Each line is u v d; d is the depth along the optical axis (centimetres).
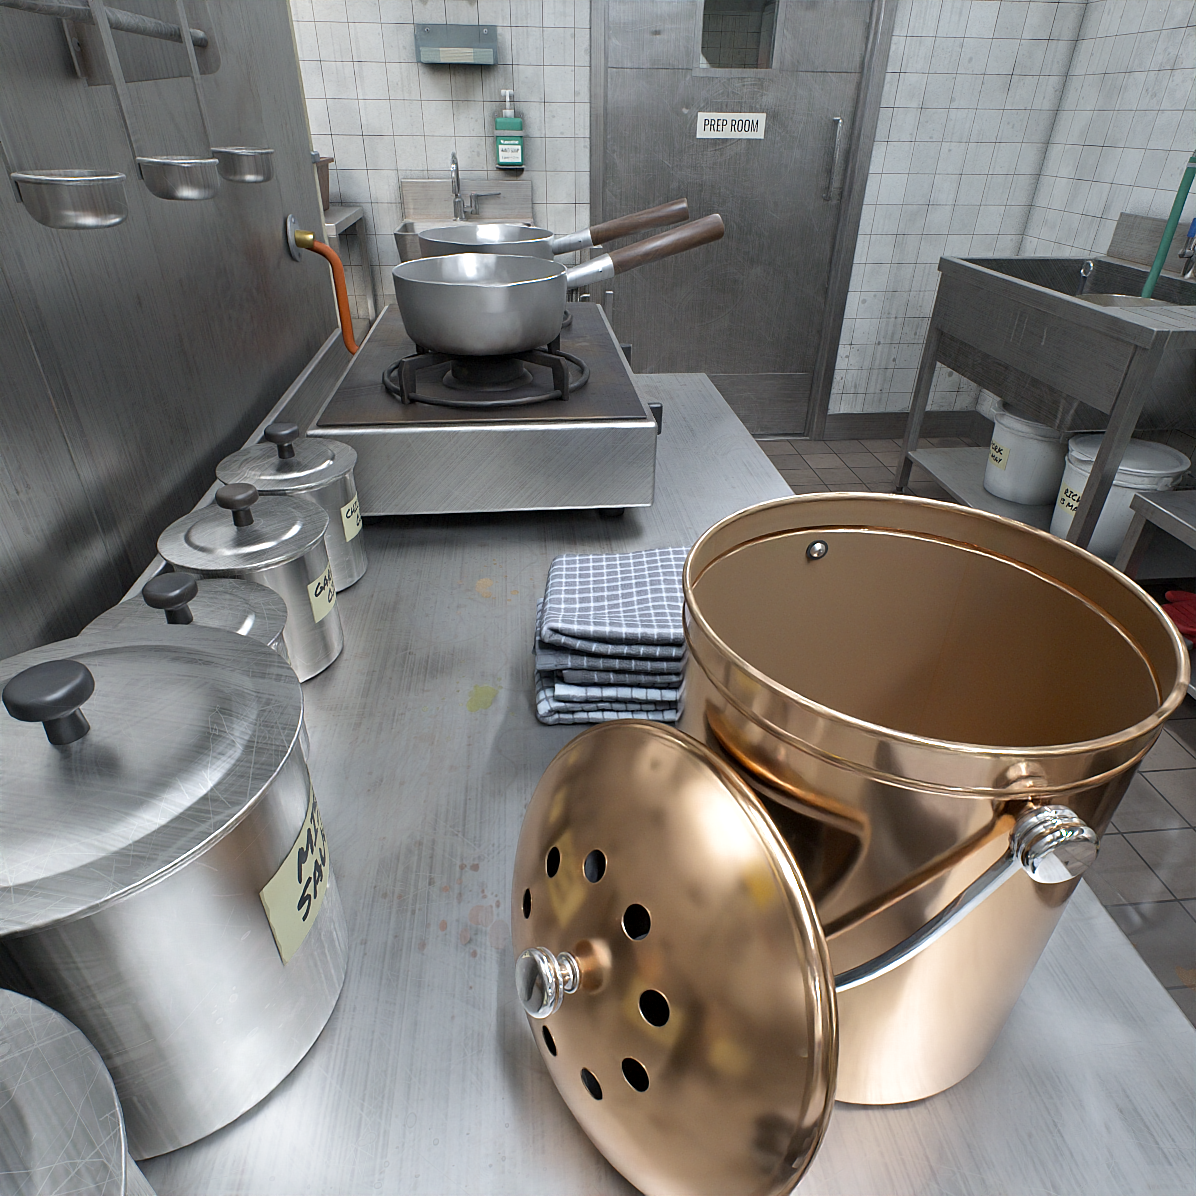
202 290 75.9
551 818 32.5
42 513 49.3
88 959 25.6
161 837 26.2
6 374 46.4
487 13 240.4
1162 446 207.2
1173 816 153.1
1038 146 276.4
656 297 296.4
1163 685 27.8
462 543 78.3
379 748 53.1
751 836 26.4
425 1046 36.2
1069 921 42.3
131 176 62.7
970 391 323.3
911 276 295.9
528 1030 36.9
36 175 33.6
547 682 56.1
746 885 25.8
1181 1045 36.7
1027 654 36.8
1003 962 29.3
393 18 238.6
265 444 70.3
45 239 50.9
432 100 250.8
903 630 41.2
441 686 58.9
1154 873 141.5
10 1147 18.2
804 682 44.1
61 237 52.7
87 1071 19.8
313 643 58.1
